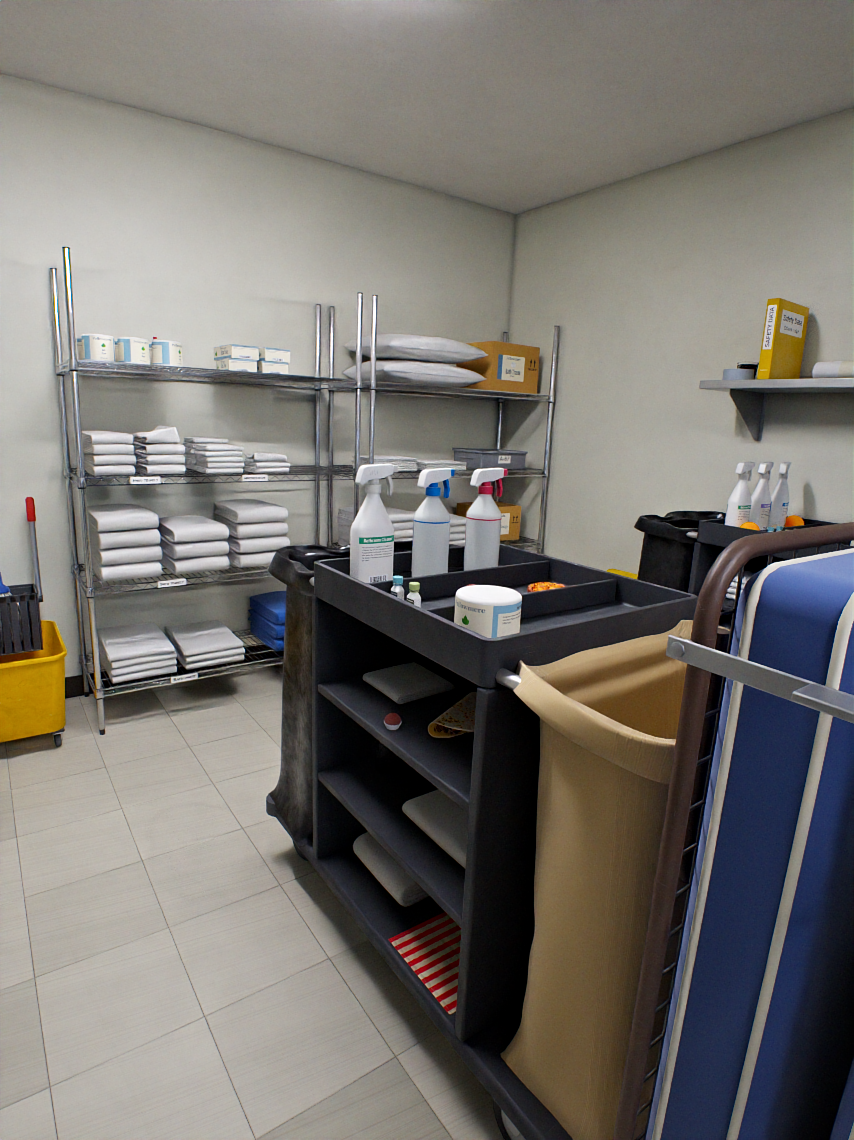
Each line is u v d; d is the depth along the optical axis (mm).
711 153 2764
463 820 1322
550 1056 1017
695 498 3007
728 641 601
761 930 568
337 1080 1258
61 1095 1195
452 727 1245
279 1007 1414
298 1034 1352
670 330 3024
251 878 1817
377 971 1523
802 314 2465
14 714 2316
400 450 3648
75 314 2607
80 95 2454
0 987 1419
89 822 2026
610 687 1146
